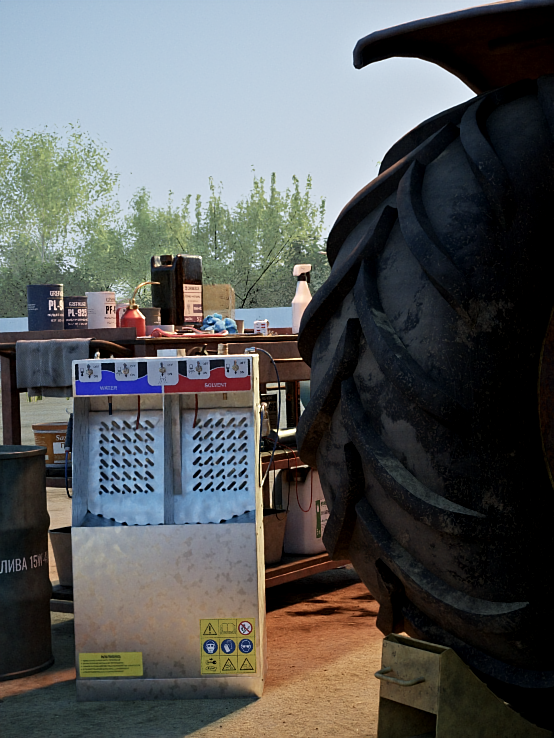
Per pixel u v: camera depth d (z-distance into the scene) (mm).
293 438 4782
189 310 4774
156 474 3624
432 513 2659
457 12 2857
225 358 3450
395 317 2743
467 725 2855
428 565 2766
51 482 4137
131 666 3395
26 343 4003
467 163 2818
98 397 3698
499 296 2710
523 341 2755
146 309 4637
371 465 2741
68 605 4116
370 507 2832
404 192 2844
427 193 2842
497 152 2793
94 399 3699
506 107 2983
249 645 3383
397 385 2665
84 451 3593
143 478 3623
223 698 3392
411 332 2701
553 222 2789
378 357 2708
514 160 2772
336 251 3046
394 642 2947
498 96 3043
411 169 2884
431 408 2634
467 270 2691
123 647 3395
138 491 3616
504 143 2806
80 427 3547
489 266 2705
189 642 3388
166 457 3480
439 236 2733
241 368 3449
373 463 2735
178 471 3611
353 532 2934
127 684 3396
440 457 2670
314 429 2914
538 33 3283
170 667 3391
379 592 2995
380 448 2744
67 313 4328
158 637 3391
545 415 2808
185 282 4757
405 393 2652
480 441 2686
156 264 4780
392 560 2792
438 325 2675
